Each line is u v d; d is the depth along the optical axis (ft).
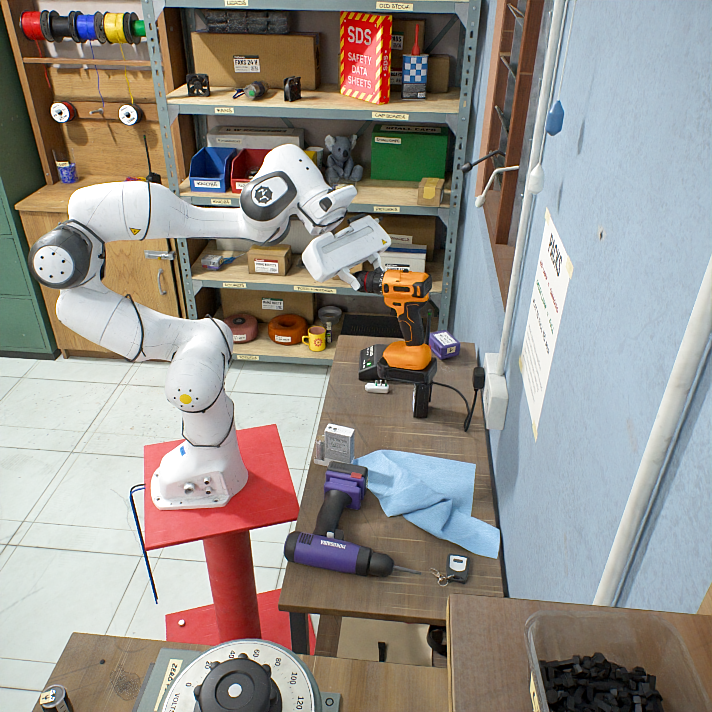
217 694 2.647
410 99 8.523
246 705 2.600
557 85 3.492
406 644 5.439
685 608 1.614
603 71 2.630
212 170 9.699
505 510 4.295
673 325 1.791
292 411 9.765
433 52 9.161
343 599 3.892
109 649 3.527
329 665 3.465
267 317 11.105
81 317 4.055
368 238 4.227
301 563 4.045
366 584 3.985
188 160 9.870
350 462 4.776
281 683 2.844
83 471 8.617
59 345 10.657
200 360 4.135
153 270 9.717
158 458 5.192
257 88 8.328
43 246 3.753
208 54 8.909
